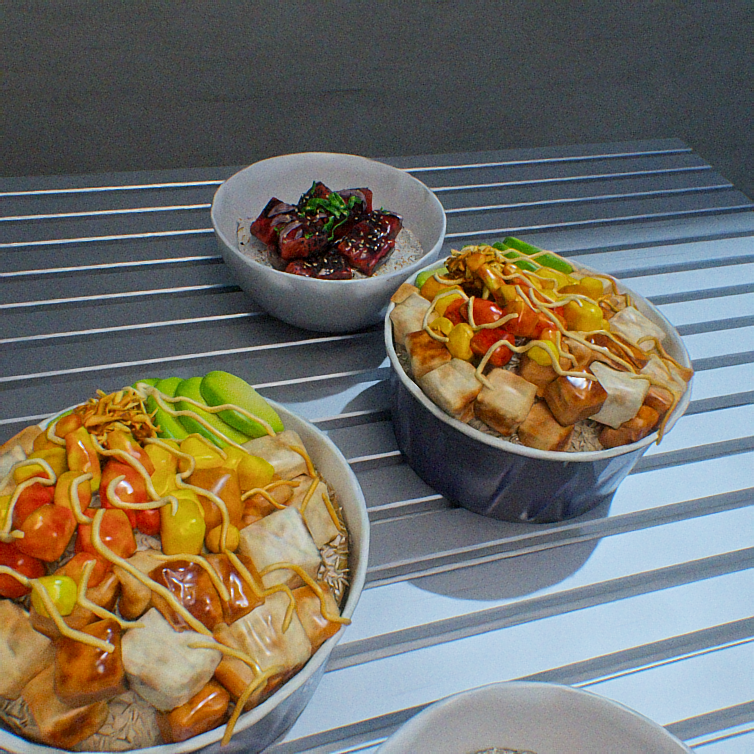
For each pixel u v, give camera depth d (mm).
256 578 253
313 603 260
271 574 255
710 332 514
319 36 1380
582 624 346
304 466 300
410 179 496
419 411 358
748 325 539
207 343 459
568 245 577
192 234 545
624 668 345
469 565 364
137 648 224
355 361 460
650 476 415
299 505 283
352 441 412
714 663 339
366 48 1423
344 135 1539
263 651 237
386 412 435
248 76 1392
